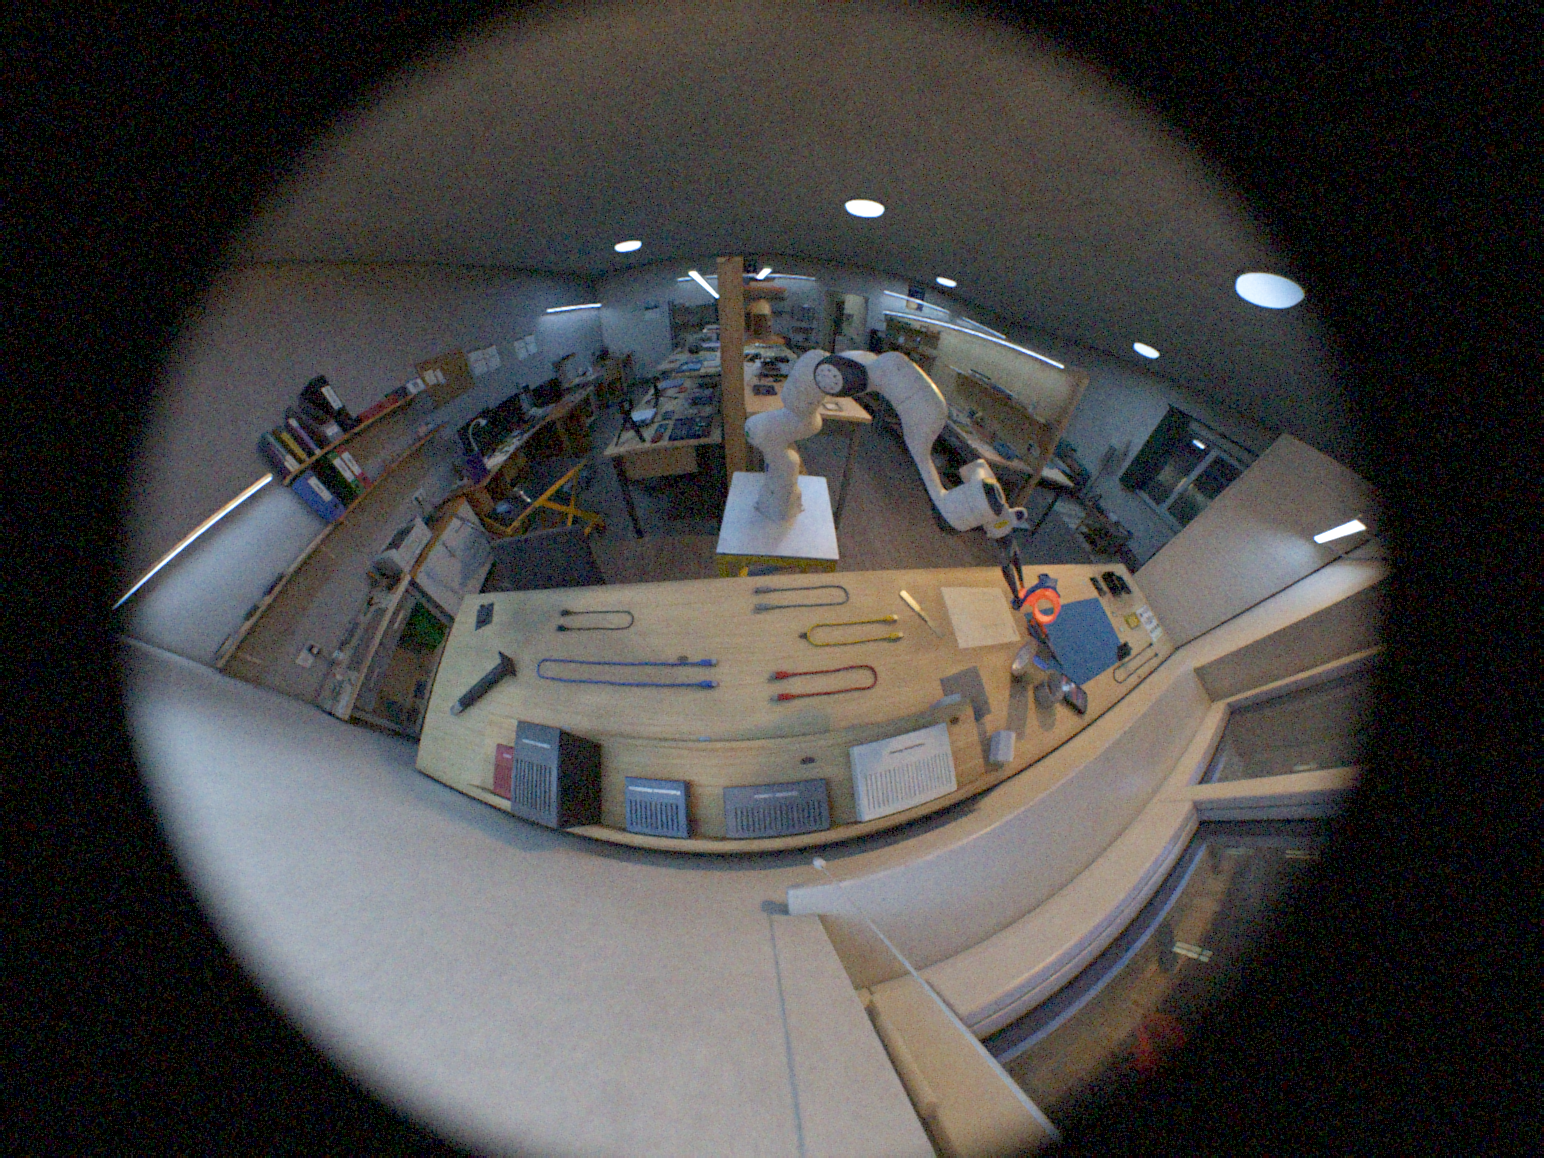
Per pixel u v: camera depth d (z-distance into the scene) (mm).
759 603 783
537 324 2090
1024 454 1574
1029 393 1304
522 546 745
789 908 179
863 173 549
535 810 269
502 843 237
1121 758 187
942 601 779
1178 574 530
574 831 415
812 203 1039
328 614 532
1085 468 2653
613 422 3571
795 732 589
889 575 836
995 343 1407
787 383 639
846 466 1710
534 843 291
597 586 817
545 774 310
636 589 810
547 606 773
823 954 100
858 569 1909
